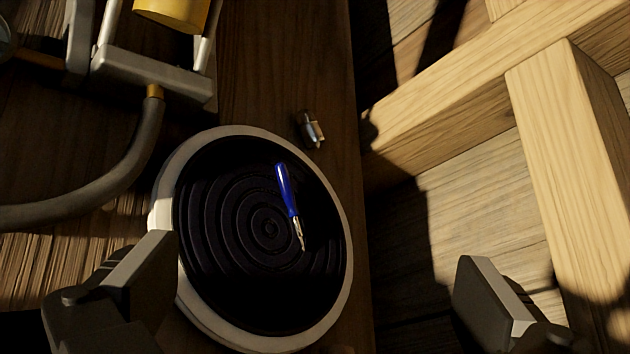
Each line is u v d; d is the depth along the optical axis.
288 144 0.353
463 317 0.134
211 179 0.295
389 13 0.582
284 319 0.290
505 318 0.107
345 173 0.405
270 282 0.293
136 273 0.112
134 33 0.325
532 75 0.321
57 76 0.271
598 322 0.250
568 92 0.297
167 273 0.134
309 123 0.378
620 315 0.243
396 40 0.557
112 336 0.079
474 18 0.472
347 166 0.410
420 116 0.392
